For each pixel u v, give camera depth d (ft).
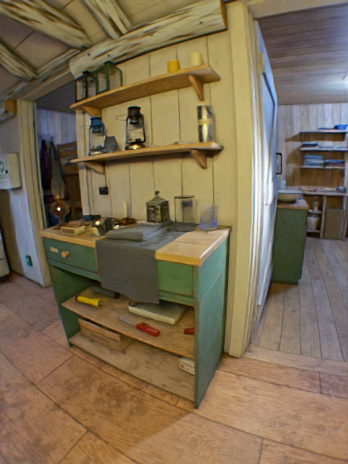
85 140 4.857
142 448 2.451
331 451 2.120
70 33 3.490
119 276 3.031
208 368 3.349
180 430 2.719
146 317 3.899
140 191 4.427
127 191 4.580
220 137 3.495
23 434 2.458
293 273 6.825
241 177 3.435
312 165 11.041
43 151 10.145
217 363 3.924
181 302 2.705
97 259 3.176
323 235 11.167
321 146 10.641
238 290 3.856
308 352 3.983
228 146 3.471
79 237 3.382
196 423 2.821
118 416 2.941
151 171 4.216
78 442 2.469
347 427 2.373
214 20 2.748
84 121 4.762
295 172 12.268
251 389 3.349
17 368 3.699
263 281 4.586
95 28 3.623
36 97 5.928
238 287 3.844
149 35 3.202
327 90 8.705
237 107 3.209
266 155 3.819
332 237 10.901
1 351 4.092
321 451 2.151
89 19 3.427
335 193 10.279
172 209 4.184
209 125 3.113
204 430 2.699
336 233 10.755
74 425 2.722
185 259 2.501
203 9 2.695
